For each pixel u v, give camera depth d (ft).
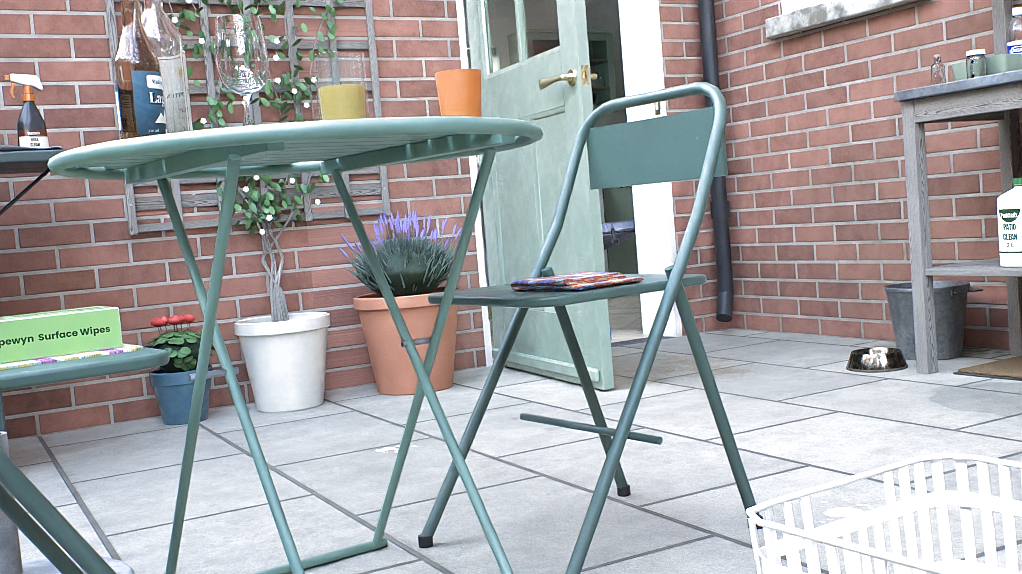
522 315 6.707
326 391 12.861
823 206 13.914
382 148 5.601
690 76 15.350
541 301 5.358
